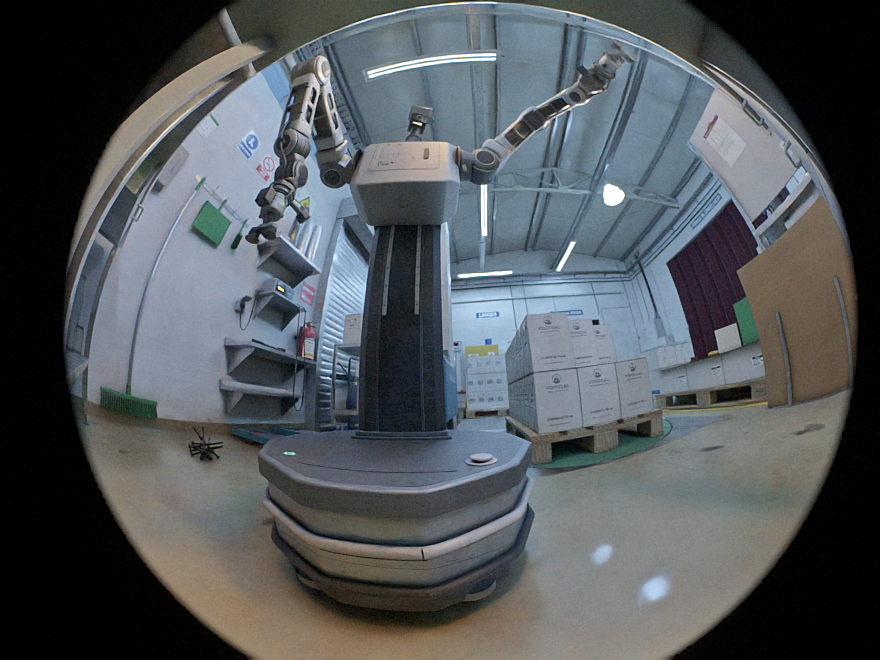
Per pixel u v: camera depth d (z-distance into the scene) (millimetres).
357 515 191
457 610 168
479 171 633
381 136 3138
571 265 7201
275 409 1499
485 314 6899
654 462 589
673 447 648
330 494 186
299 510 190
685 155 2730
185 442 540
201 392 829
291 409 1696
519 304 6913
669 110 1996
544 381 1090
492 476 254
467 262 7529
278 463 221
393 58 1821
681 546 154
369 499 190
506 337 6629
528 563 278
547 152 3965
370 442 457
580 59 1801
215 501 276
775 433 220
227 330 1118
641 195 3944
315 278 2250
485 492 240
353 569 161
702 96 1209
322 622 91
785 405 284
